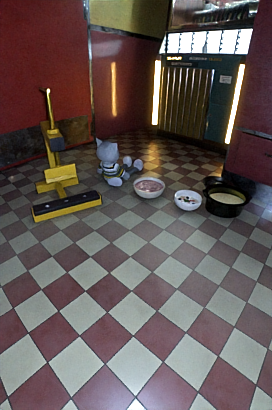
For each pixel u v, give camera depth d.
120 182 1.103
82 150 1.609
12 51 1.029
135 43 1.644
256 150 0.948
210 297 0.592
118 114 1.882
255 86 0.834
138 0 1.463
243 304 0.566
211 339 0.485
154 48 1.826
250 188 1.065
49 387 0.388
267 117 0.859
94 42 1.379
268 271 0.665
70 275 0.653
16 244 0.754
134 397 0.381
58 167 0.832
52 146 0.734
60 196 0.981
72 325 0.514
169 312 0.555
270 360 0.433
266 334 0.486
